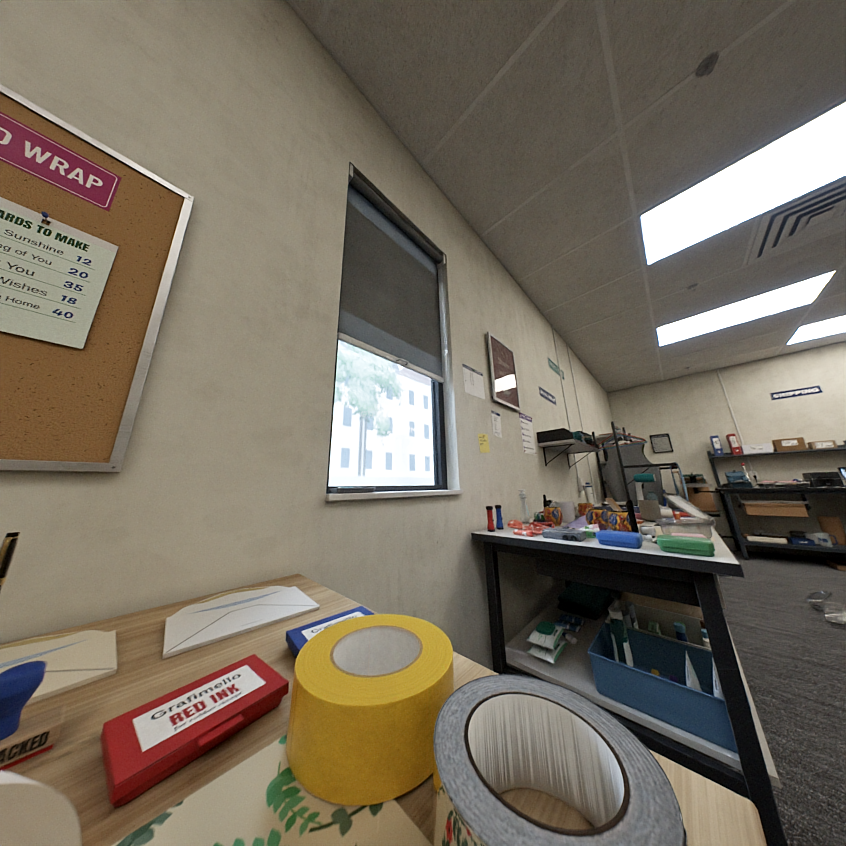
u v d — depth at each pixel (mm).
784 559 3243
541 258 2085
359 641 263
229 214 674
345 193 994
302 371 734
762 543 3193
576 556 881
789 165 1496
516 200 1658
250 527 578
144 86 595
